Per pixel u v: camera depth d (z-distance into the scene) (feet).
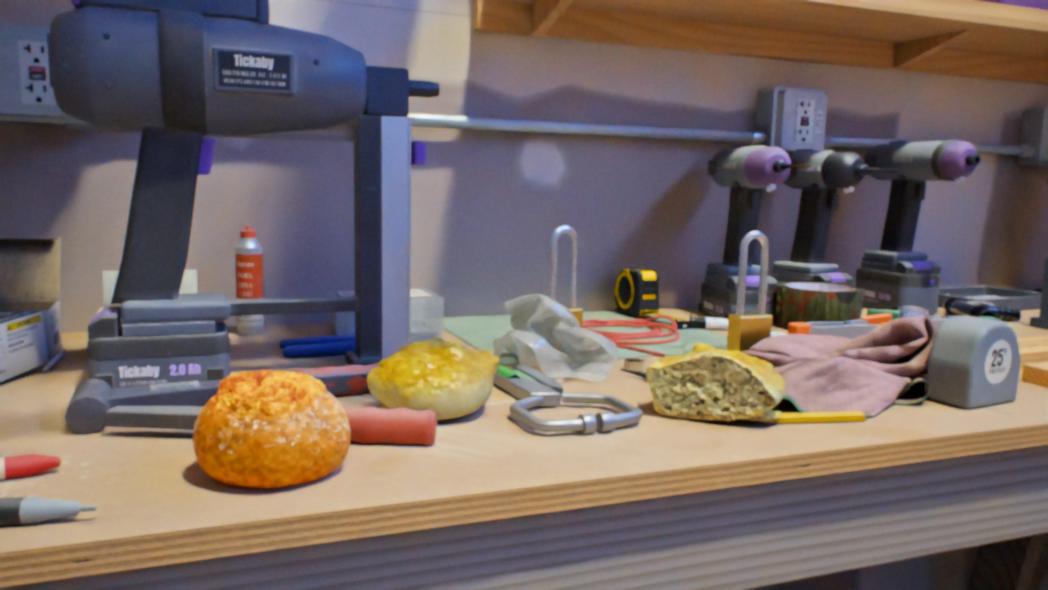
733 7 3.722
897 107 4.671
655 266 4.231
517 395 2.390
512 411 2.176
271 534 1.527
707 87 4.196
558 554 1.807
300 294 3.590
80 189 3.223
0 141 3.104
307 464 1.653
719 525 1.961
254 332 3.287
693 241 4.295
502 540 1.751
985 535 2.312
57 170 3.186
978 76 4.788
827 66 4.451
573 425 2.057
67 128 2.360
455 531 1.708
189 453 1.872
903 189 4.236
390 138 2.652
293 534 1.543
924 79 4.713
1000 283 5.170
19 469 1.680
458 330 3.486
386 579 1.666
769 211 4.446
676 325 3.605
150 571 1.495
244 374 1.764
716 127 4.251
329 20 3.475
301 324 3.566
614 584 1.873
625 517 1.859
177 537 1.466
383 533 1.609
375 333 2.722
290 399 1.669
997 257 5.129
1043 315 3.879
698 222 4.290
